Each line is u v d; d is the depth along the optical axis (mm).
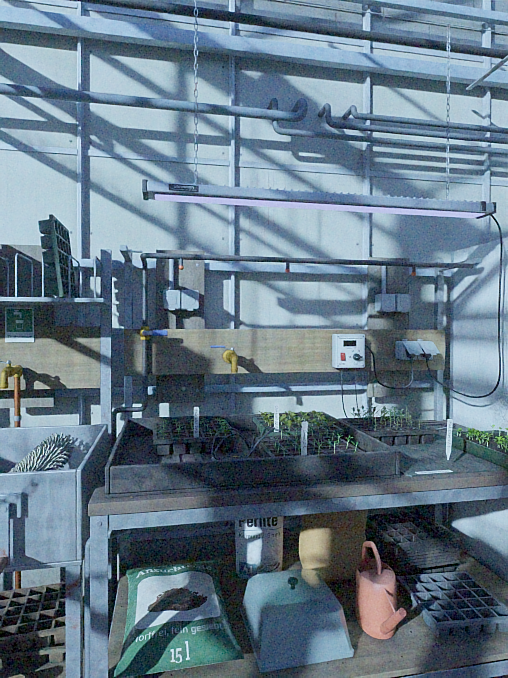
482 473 1297
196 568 1600
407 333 1990
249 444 1586
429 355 1922
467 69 2175
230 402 2042
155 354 1779
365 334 1951
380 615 1362
